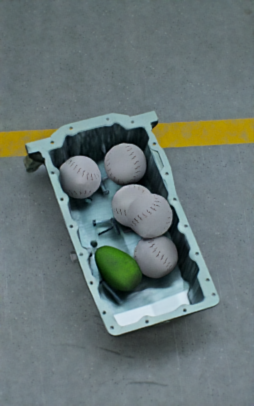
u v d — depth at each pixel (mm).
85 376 1877
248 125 2159
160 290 1955
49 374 1874
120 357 1899
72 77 2188
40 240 2002
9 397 1849
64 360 1889
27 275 1965
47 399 1852
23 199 2042
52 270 1973
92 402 1855
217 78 2211
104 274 1909
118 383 1875
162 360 1901
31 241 1999
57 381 1869
